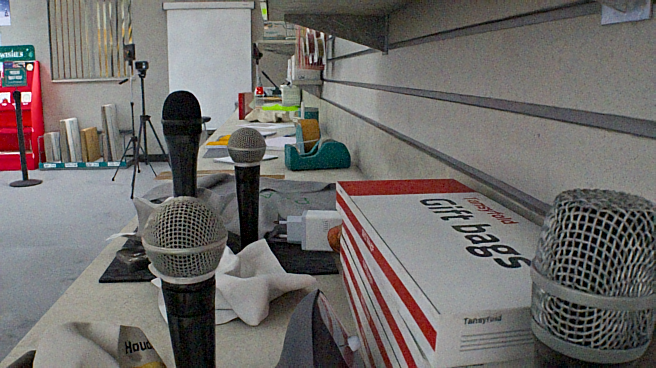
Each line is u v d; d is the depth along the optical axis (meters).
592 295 0.164
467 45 0.526
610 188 0.297
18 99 4.728
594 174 0.313
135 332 0.329
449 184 0.502
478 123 0.505
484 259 0.297
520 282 0.262
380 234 0.345
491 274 0.274
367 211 0.403
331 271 0.584
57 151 5.877
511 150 0.433
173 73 5.937
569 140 0.342
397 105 0.839
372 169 1.064
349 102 1.364
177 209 0.273
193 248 0.266
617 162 0.289
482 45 0.487
